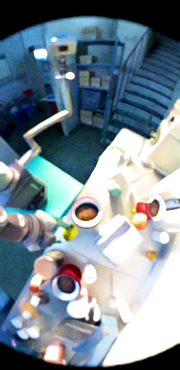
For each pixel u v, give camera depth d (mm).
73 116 1489
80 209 321
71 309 165
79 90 1120
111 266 314
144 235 359
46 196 485
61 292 218
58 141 1677
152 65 730
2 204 274
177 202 338
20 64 899
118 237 299
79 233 362
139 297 233
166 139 301
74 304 178
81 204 331
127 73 1085
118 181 447
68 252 333
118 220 334
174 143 289
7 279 794
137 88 1092
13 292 722
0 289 660
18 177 310
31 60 903
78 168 1456
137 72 969
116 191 371
